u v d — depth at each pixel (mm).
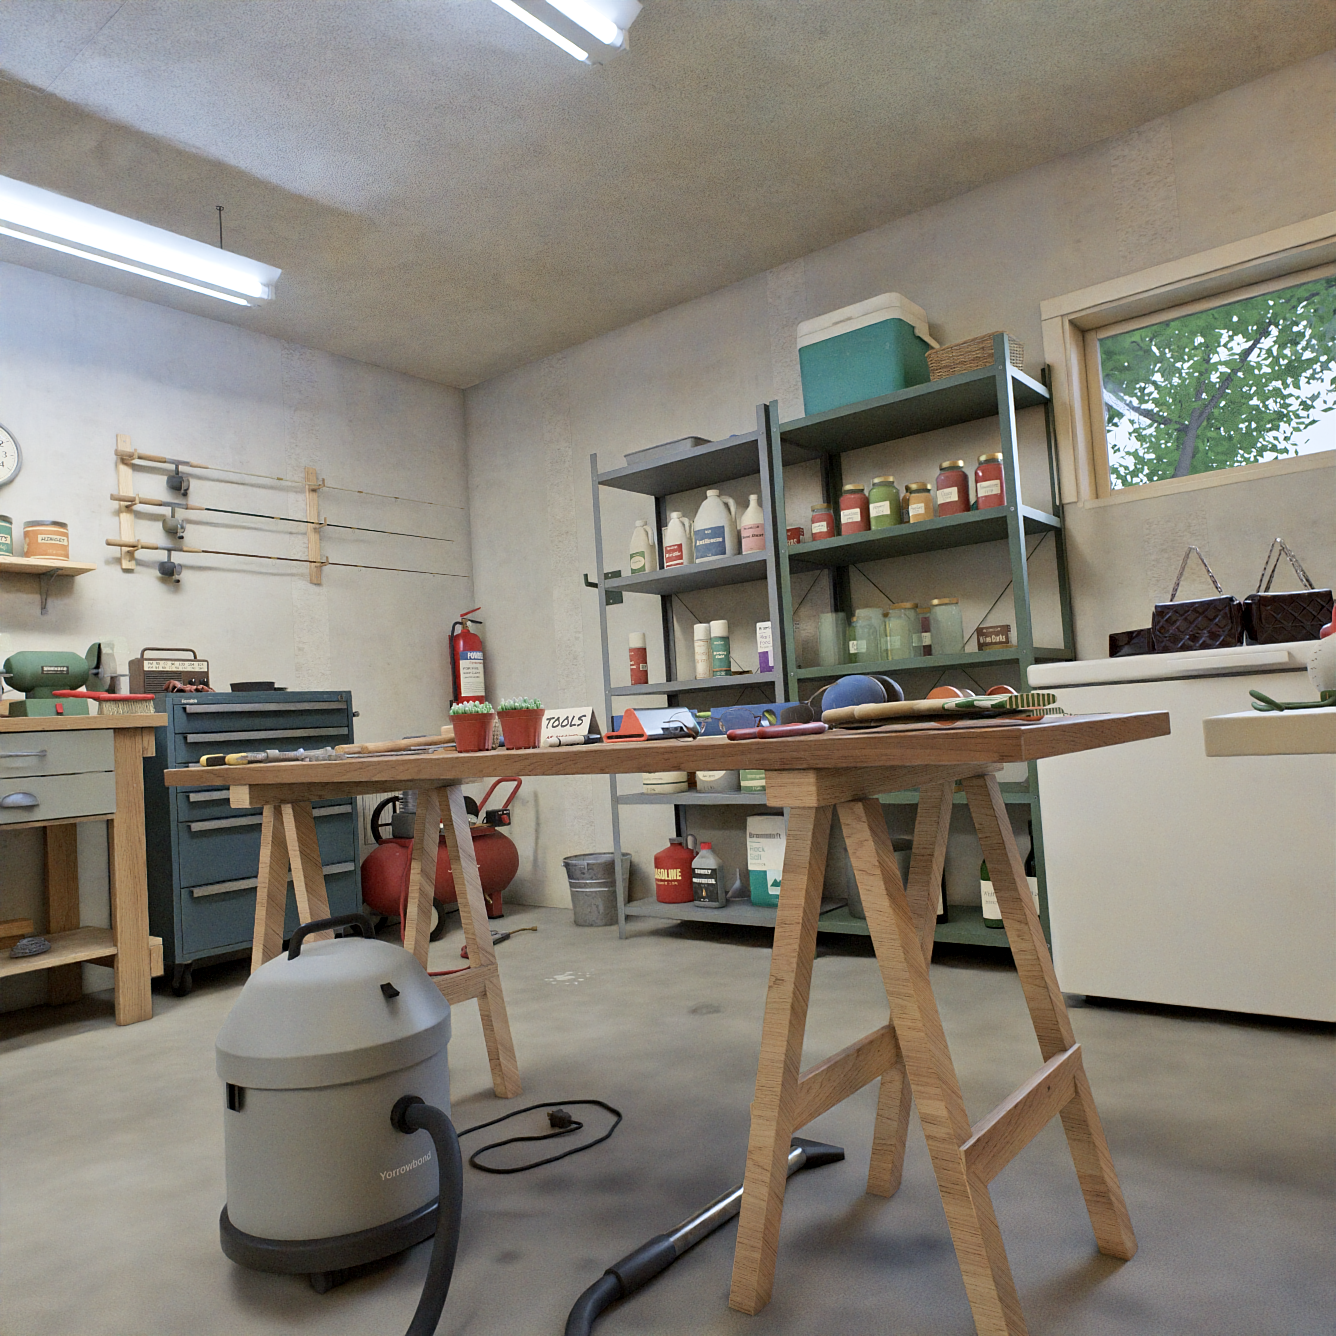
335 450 4324
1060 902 2545
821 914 3375
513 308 4018
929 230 3419
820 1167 1736
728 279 3879
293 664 4091
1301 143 2753
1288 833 2239
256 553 4006
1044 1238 1460
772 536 3330
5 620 3305
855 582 3592
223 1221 1486
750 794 3412
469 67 2560
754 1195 1313
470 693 4585
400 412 4606
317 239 3375
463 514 4846
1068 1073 1417
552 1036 2587
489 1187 1741
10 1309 1446
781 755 1184
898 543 3208
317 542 4199
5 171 2879
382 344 4295
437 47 2479
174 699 3245
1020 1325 1128
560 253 3583
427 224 3323
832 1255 1450
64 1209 1761
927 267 3424
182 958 3199
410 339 4261
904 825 3476
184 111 2662
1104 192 3070
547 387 4548
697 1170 1755
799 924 1271
